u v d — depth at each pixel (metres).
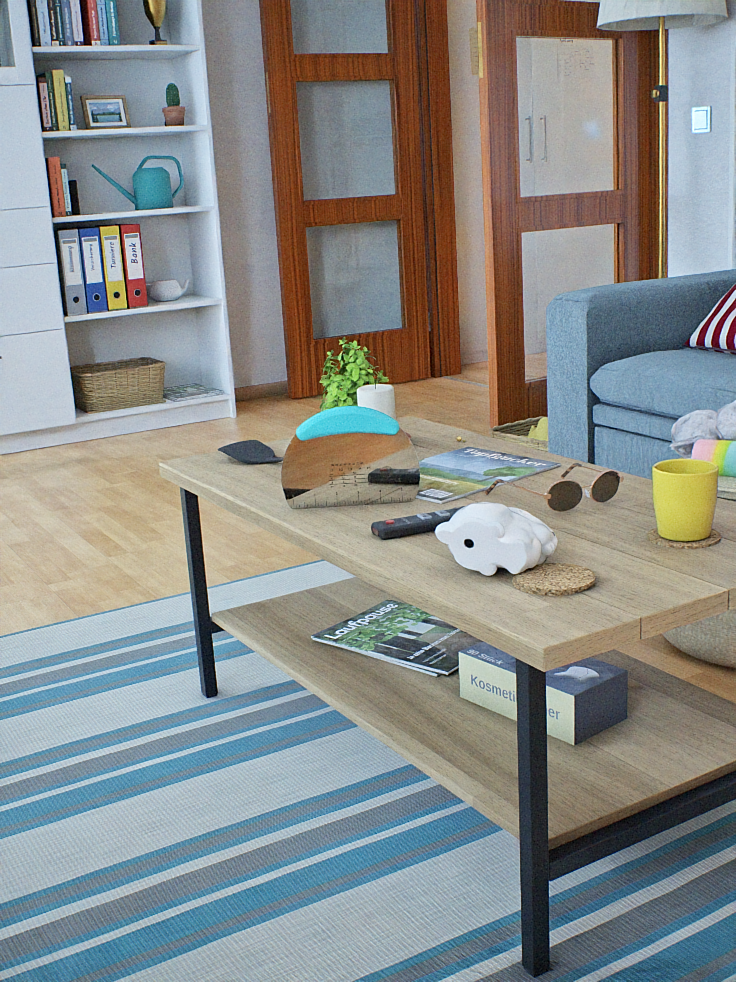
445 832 1.719
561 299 3.144
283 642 2.023
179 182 4.816
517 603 1.351
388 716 1.726
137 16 4.588
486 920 1.510
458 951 1.453
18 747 2.058
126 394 4.617
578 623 1.282
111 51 4.296
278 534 1.744
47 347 4.369
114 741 2.062
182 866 1.671
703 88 3.746
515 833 1.420
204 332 4.924
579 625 1.277
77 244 4.373
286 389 5.273
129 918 1.557
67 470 4.101
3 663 2.431
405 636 1.991
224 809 1.818
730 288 3.292
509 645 1.277
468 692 1.756
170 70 4.699
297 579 2.835
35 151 4.198
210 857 1.690
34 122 4.175
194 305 4.643
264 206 5.050
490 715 1.710
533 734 1.307
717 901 1.517
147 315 4.868
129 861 1.690
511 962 1.427
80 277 4.405
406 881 1.606
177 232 4.856
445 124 5.200
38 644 2.523
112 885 1.633
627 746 1.594
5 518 3.544
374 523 1.633
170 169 4.786
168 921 1.546
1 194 4.171
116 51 4.307
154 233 4.809
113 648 2.478
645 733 1.627
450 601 1.370
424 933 1.492
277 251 5.124
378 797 1.827
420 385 5.291
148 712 2.168
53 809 1.845
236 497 1.870
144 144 4.711
